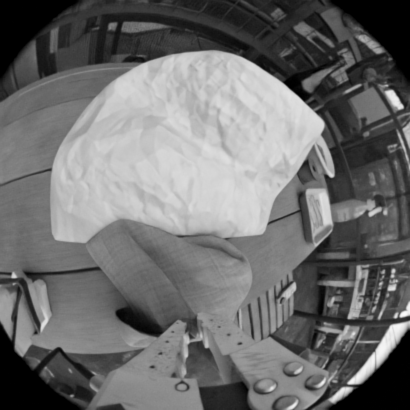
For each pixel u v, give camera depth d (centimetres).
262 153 15.1
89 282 12.1
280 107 11.7
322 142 43.1
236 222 18.1
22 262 7.3
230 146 14.7
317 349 151.4
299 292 162.2
